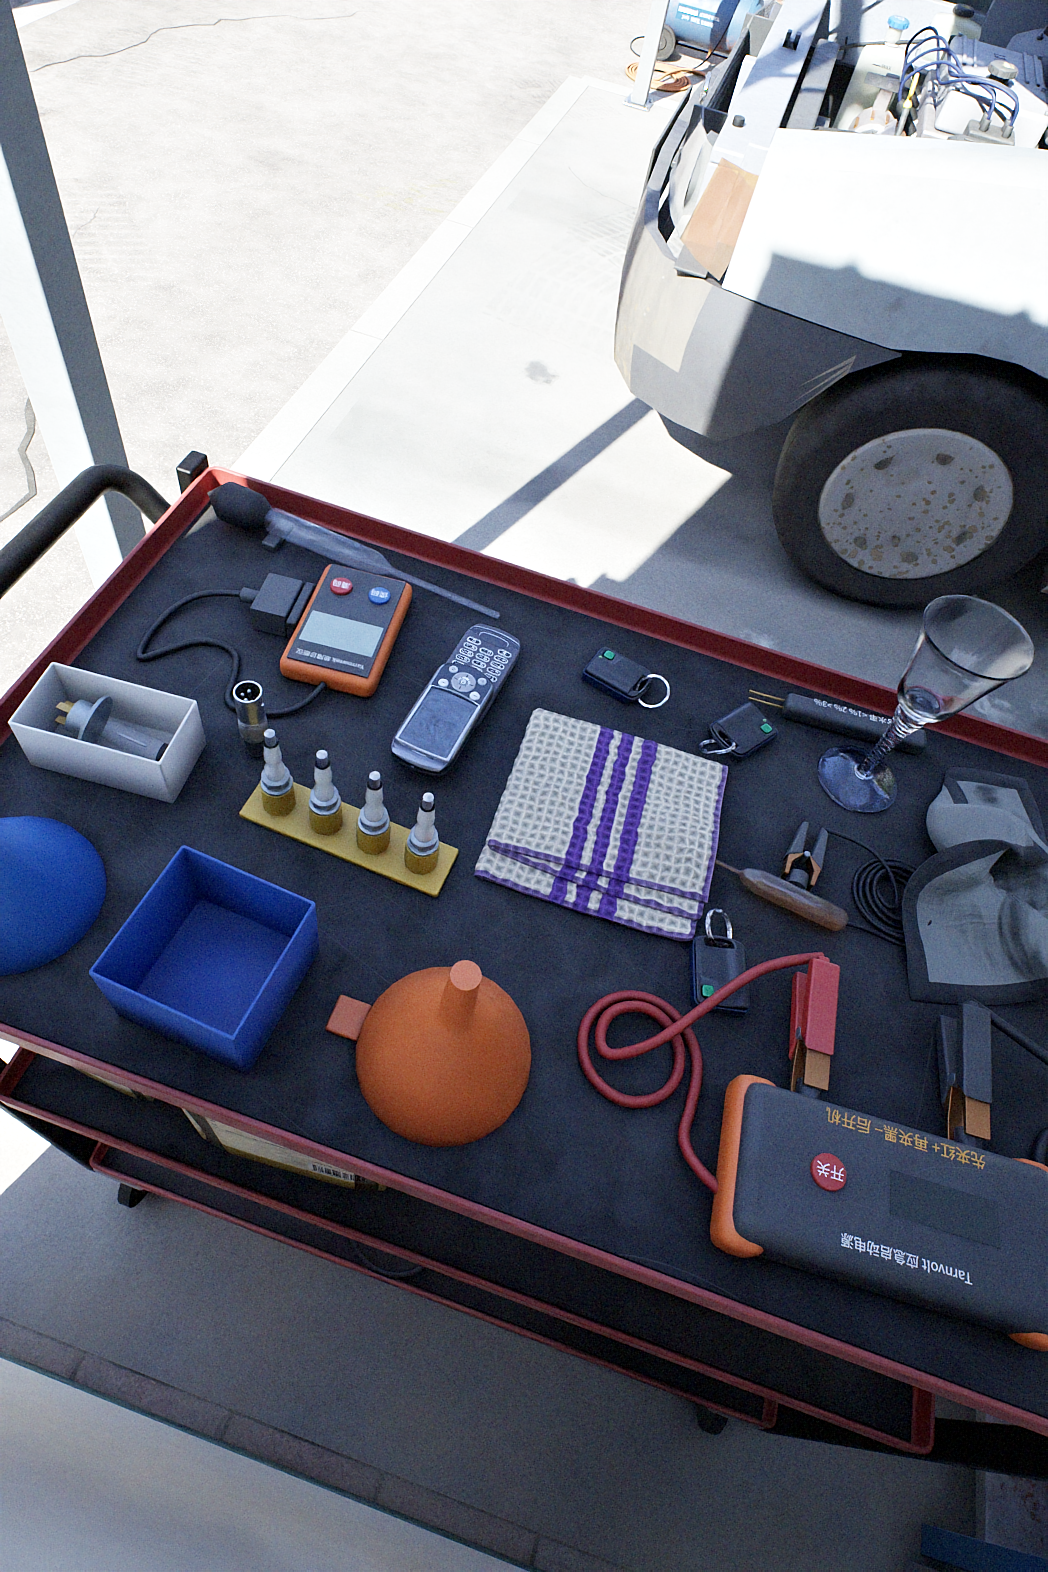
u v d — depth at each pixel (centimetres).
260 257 259.8
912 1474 115.3
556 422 234.8
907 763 72.9
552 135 339.1
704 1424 110.3
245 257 258.6
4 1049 128.4
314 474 209.1
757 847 66.0
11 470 195.3
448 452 221.1
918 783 71.8
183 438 209.7
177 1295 114.7
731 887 63.8
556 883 61.2
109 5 348.5
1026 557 187.0
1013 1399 48.1
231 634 70.3
